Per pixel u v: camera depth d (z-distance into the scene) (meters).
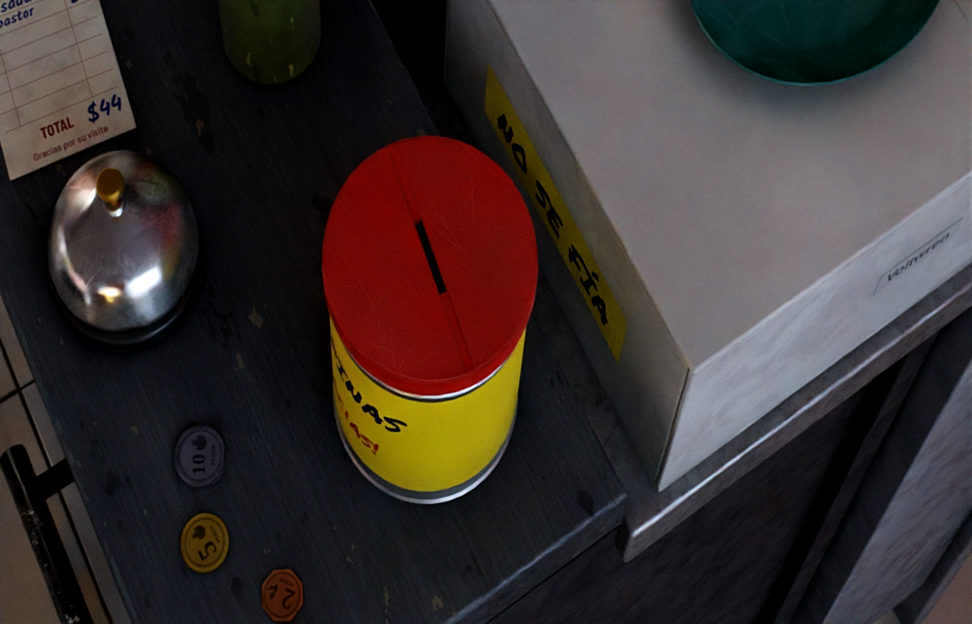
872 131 0.883
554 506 0.861
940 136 0.884
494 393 0.792
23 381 1.991
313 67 0.951
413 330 0.760
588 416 0.952
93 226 0.849
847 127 0.883
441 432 0.795
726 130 0.879
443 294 0.768
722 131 0.878
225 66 0.948
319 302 0.897
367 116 0.941
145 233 0.853
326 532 0.849
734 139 0.877
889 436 1.282
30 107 0.930
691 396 0.850
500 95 0.936
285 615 0.831
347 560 0.845
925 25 0.910
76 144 0.923
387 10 0.992
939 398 1.193
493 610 0.863
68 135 0.925
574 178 0.880
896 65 0.899
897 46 0.884
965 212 0.919
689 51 0.896
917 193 0.870
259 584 0.838
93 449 0.859
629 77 0.888
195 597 0.833
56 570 1.812
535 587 0.882
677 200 0.861
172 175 0.881
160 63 0.947
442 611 0.837
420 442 0.802
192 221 0.878
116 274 0.848
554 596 0.914
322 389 0.878
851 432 1.226
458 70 0.991
